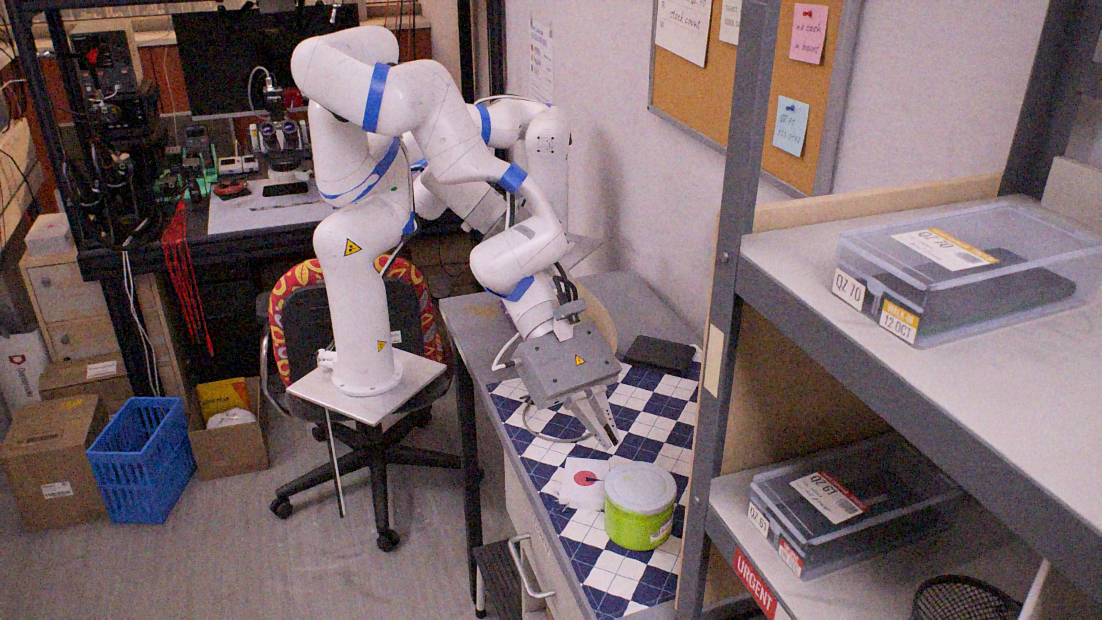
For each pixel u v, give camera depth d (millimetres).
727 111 1348
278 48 2780
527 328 1162
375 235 1276
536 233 1120
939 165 948
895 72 991
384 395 1371
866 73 1040
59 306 2506
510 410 1348
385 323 1353
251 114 2848
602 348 1174
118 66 2547
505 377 1438
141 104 2609
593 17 1864
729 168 669
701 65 1392
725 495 821
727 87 1336
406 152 1304
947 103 921
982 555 748
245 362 2905
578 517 1127
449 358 2985
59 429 2282
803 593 709
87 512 2332
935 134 946
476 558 1932
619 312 1649
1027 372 517
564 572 1062
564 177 1797
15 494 2235
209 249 2340
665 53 1523
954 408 482
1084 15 717
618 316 1635
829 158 1121
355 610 2081
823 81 1100
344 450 2657
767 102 659
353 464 2435
